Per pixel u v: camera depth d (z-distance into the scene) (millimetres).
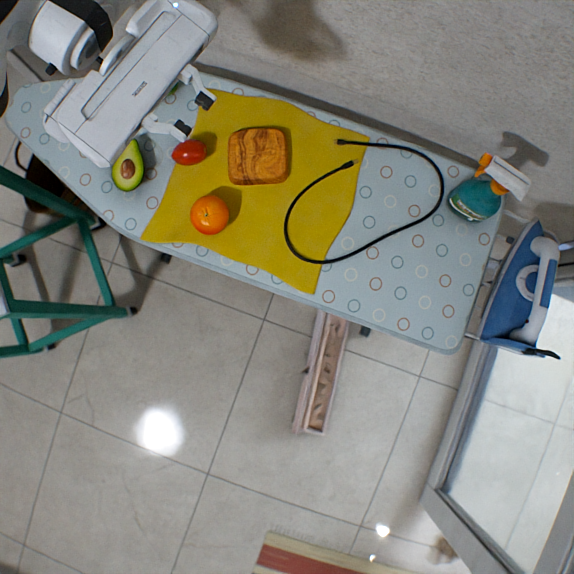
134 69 464
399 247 923
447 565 1726
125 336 1774
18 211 1799
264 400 1762
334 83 892
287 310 1777
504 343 814
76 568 1729
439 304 918
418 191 928
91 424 1758
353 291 919
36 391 1765
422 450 1750
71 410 1761
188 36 474
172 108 938
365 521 1738
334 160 931
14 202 1801
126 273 1786
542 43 554
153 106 500
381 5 615
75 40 435
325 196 927
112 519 1740
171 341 1773
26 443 1755
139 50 466
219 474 1749
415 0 578
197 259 924
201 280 1784
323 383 1760
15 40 434
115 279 1785
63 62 446
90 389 1765
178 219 926
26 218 1798
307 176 930
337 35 728
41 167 1610
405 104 870
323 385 1760
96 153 461
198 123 935
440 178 924
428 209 927
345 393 1762
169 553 1733
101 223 1737
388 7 614
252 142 910
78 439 1755
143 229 926
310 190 928
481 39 602
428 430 1754
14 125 939
